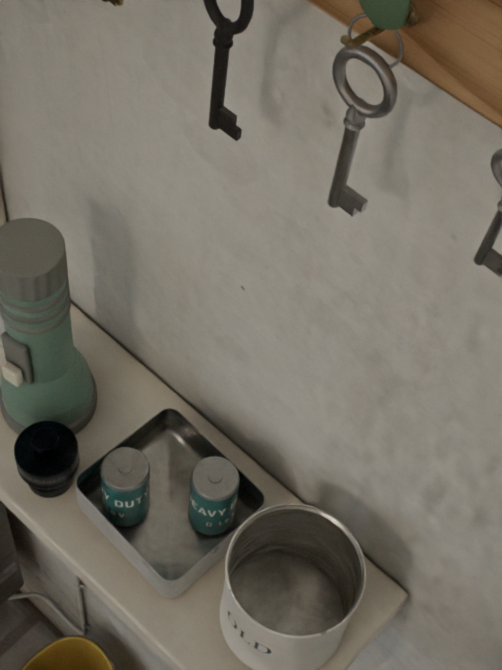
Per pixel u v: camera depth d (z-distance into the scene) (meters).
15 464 0.807
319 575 0.773
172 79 0.599
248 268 0.664
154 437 0.822
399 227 0.537
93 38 0.631
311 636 0.665
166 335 0.806
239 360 0.747
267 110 0.556
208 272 0.703
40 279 0.675
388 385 0.632
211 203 0.649
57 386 0.779
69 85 0.683
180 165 0.648
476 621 0.732
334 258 0.593
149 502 0.781
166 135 0.638
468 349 0.558
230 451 0.826
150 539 0.780
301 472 0.785
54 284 0.688
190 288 0.734
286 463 0.793
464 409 0.592
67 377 0.782
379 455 0.689
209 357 0.777
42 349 0.739
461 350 0.562
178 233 0.699
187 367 0.814
